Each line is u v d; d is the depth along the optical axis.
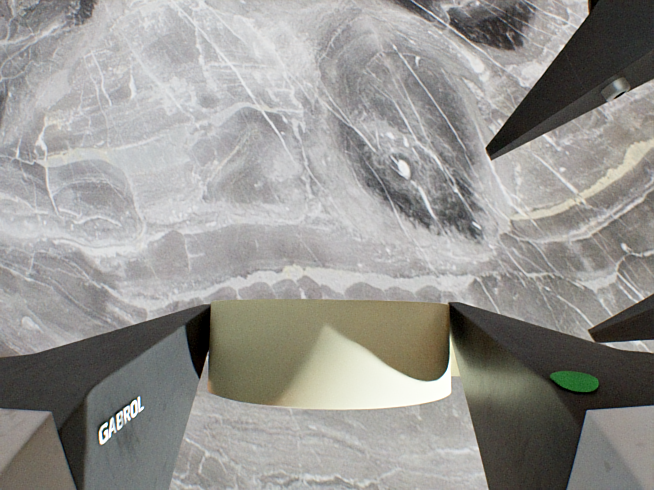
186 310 0.101
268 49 0.230
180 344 0.085
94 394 0.054
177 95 0.227
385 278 0.203
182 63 0.231
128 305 0.206
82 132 0.225
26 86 0.233
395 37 0.228
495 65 0.222
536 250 0.202
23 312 0.207
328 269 0.205
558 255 0.201
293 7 0.235
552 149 0.212
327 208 0.211
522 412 0.062
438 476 0.185
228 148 0.219
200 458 0.190
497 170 0.211
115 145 0.223
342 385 0.079
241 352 0.085
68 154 0.223
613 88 0.099
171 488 0.188
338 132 0.218
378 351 0.082
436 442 0.187
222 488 0.187
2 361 0.062
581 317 0.195
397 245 0.206
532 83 0.219
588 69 0.097
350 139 0.217
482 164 0.212
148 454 0.069
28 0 0.246
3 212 0.219
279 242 0.209
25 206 0.219
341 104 0.221
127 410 0.063
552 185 0.208
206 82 0.228
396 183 0.212
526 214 0.206
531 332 0.077
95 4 0.242
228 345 0.088
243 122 0.222
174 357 0.082
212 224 0.212
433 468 0.185
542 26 0.226
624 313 0.103
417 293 0.201
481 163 0.212
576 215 0.205
